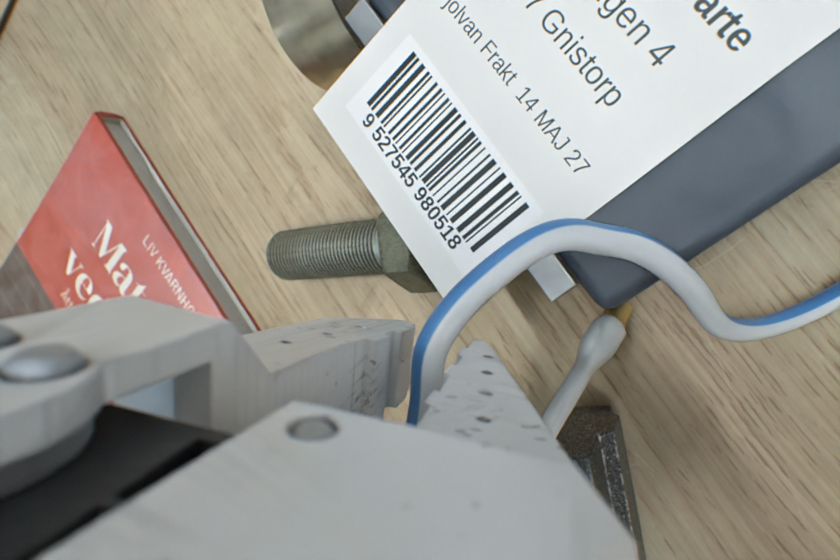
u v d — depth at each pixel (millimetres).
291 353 82
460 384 80
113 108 314
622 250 109
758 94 112
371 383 99
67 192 314
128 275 298
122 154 290
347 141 156
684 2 115
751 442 186
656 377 198
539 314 214
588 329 177
